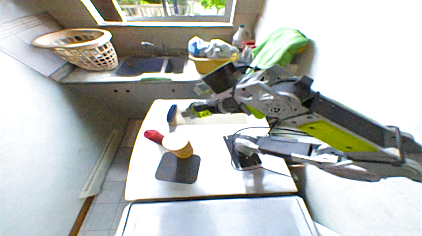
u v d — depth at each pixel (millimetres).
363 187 349
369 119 161
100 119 1273
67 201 941
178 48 1163
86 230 1010
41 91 817
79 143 1050
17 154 701
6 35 675
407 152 170
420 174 131
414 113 260
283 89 152
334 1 404
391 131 158
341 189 407
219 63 879
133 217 393
